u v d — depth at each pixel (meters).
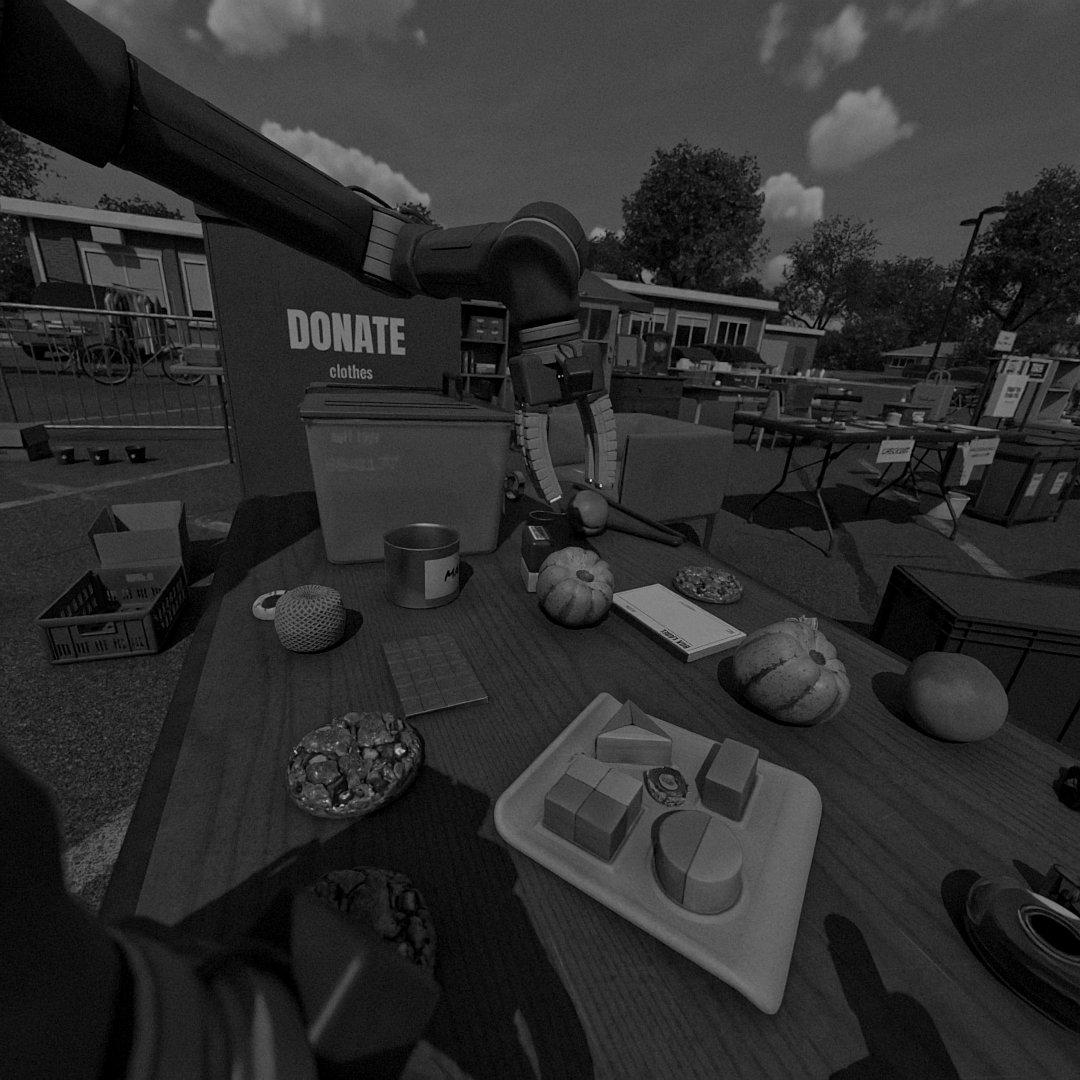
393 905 0.285
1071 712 1.474
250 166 0.551
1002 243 34.731
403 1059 0.110
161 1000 0.075
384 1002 0.104
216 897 0.298
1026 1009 0.273
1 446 3.718
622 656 0.564
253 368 1.534
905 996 0.275
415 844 0.338
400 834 0.344
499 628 0.602
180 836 0.332
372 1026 0.102
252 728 0.426
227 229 1.395
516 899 0.309
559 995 0.265
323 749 0.384
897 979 0.282
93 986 0.065
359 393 0.843
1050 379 4.168
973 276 34.991
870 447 7.492
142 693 1.534
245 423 1.577
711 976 0.277
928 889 0.333
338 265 0.684
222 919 0.288
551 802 0.339
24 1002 0.057
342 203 0.634
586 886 0.308
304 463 1.684
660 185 33.524
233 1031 0.083
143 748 1.338
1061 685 1.453
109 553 1.988
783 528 3.506
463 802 0.371
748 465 5.556
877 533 3.544
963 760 0.447
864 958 0.291
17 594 2.019
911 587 1.680
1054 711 1.483
